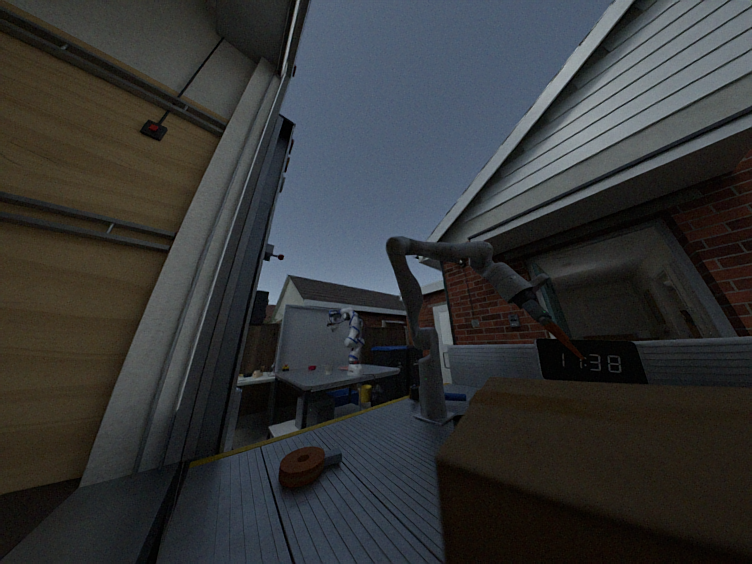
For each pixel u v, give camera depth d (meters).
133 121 0.581
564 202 1.335
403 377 3.726
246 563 0.217
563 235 1.648
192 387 0.476
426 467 0.394
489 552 0.066
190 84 0.737
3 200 0.378
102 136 0.523
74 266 0.431
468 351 1.106
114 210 0.503
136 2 0.678
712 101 1.107
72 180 0.463
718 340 0.505
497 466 0.077
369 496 0.323
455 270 2.487
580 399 0.147
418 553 0.227
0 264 0.362
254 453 0.463
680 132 1.205
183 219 0.565
